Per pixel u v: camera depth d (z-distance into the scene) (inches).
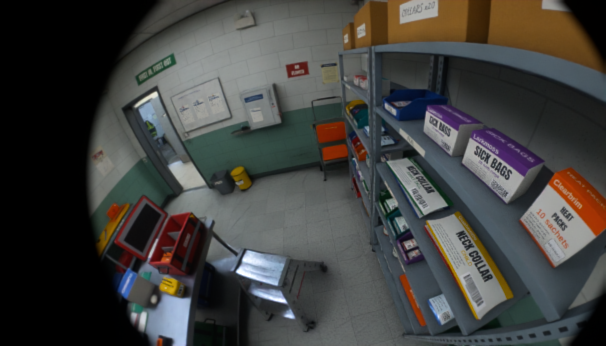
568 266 6.39
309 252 71.81
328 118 102.12
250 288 40.33
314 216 87.78
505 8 5.57
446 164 16.30
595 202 4.70
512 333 7.37
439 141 18.73
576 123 10.47
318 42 72.42
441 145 18.51
